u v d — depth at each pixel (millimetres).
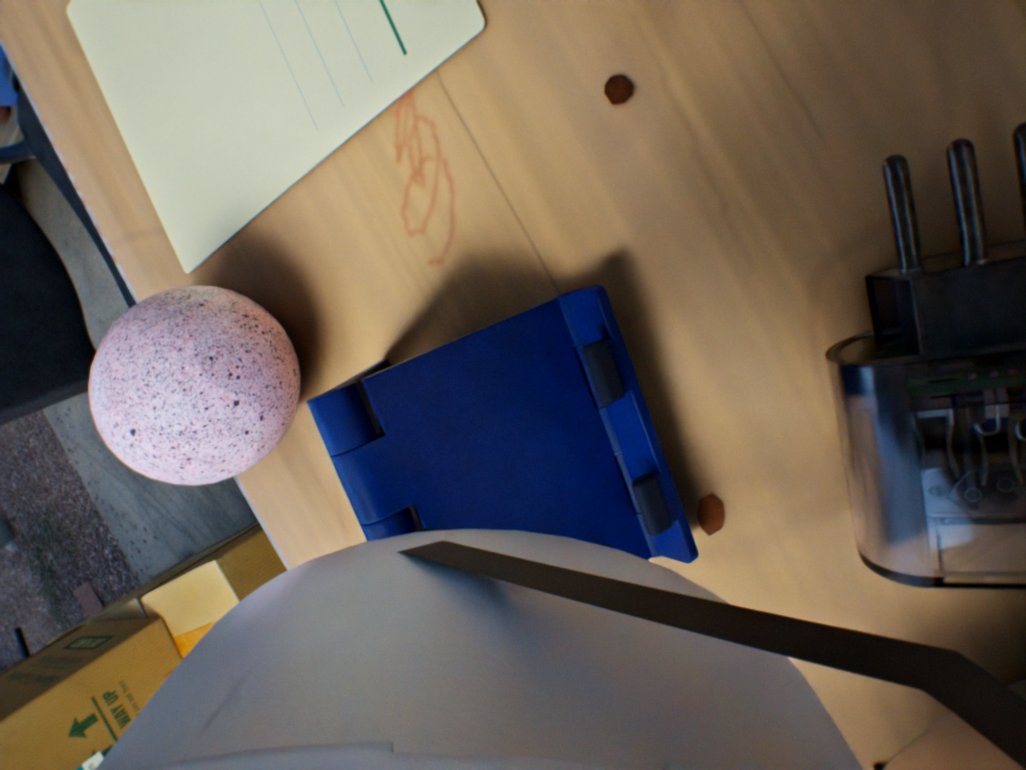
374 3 161
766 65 124
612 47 137
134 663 1271
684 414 155
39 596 3231
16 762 1078
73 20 224
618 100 139
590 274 156
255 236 211
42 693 1138
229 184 208
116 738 1210
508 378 148
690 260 143
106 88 226
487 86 154
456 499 142
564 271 160
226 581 1146
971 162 97
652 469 150
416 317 187
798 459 145
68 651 1379
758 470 150
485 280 172
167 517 2207
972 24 106
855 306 129
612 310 144
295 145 189
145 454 178
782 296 136
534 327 151
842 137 121
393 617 54
